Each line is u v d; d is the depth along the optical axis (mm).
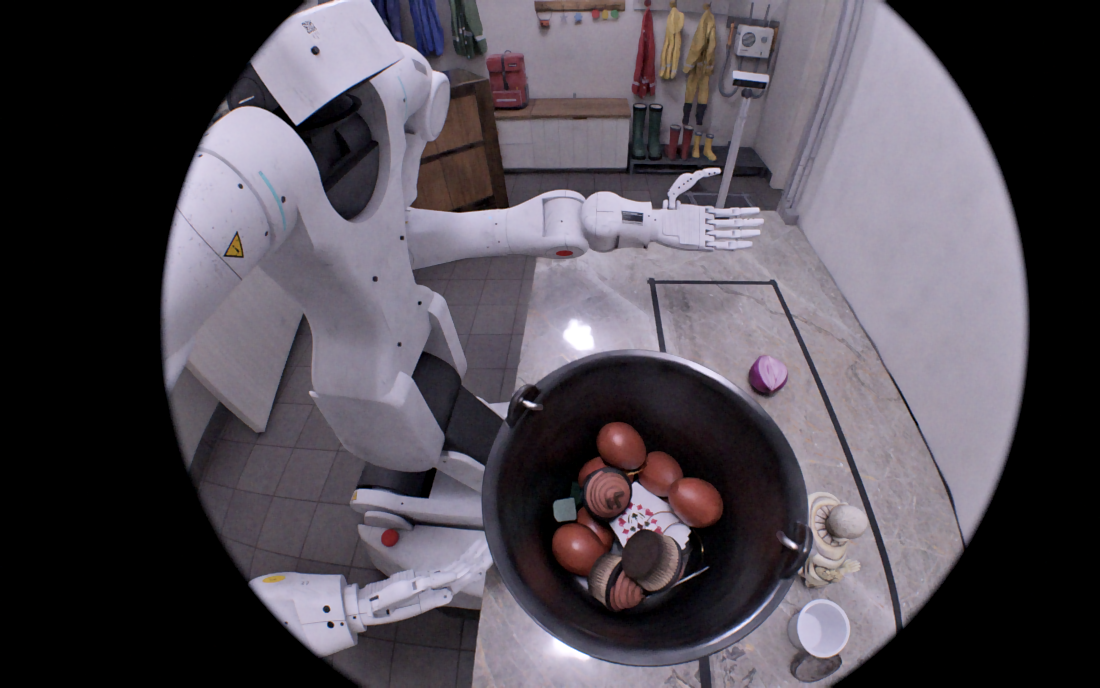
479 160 2086
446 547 813
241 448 1326
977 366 536
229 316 1274
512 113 2559
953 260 588
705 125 2974
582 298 907
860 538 534
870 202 810
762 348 801
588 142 2695
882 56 704
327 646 314
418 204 2009
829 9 1875
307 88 217
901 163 697
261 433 1379
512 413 380
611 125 2606
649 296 912
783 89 2516
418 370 589
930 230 635
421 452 546
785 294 920
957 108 527
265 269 322
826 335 827
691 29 2461
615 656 255
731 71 2663
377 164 363
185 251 164
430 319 555
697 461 510
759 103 2830
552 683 420
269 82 210
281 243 253
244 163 200
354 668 868
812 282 953
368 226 352
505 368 1625
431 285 1998
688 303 896
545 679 423
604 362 451
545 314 869
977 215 527
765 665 427
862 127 812
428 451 546
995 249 492
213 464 1263
